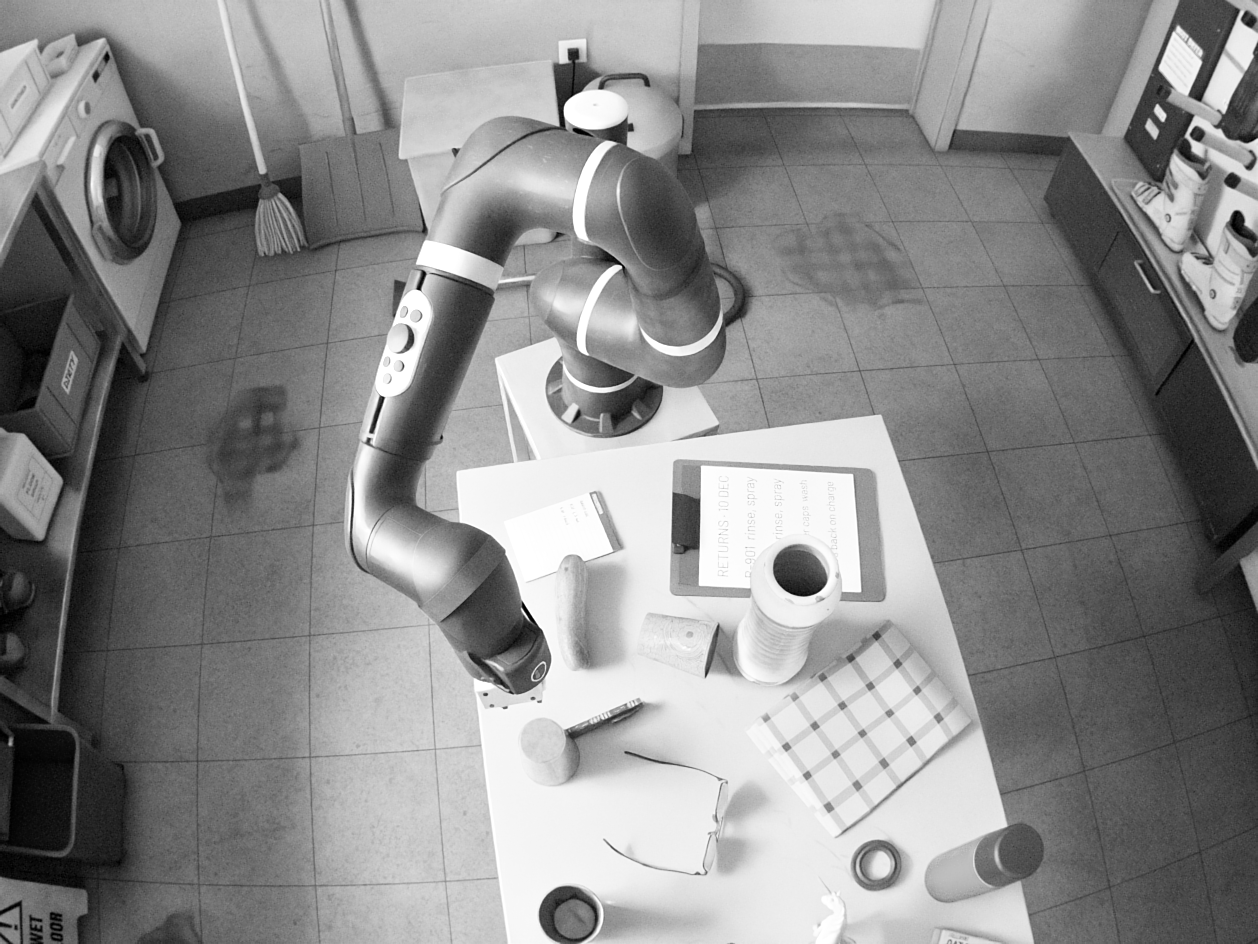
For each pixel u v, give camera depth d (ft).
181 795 5.928
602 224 2.682
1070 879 5.655
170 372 7.924
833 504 4.425
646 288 3.013
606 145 2.659
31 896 4.828
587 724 3.796
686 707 3.925
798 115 9.879
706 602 4.178
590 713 3.908
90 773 5.236
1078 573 6.925
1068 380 7.950
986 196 9.268
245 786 6.001
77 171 6.366
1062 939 5.425
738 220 8.886
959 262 8.688
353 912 5.582
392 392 2.808
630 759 3.806
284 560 6.939
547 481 4.493
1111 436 7.633
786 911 3.465
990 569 6.947
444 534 2.702
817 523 4.372
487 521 4.379
